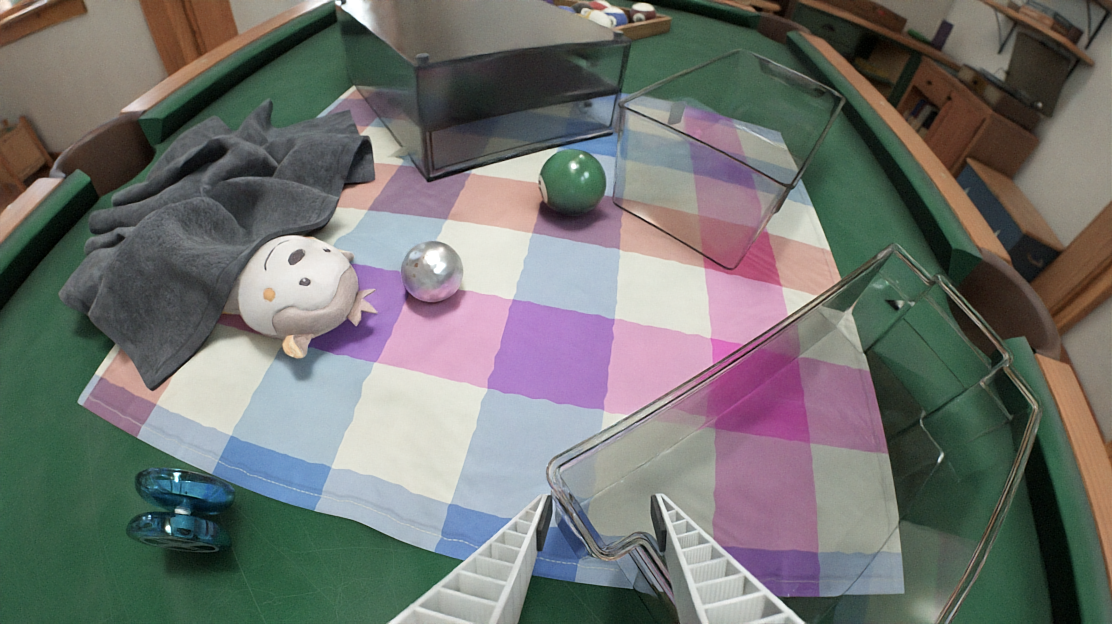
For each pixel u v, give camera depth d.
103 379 0.248
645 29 0.708
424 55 0.298
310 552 0.204
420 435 0.248
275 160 0.367
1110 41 0.807
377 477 0.230
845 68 0.677
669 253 0.351
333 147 0.354
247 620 0.177
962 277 0.365
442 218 0.361
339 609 0.188
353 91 0.514
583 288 0.322
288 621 0.180
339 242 0.323
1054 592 0.169
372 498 0.223
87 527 0.187
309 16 0.649
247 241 0.323
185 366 0.262
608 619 0.194
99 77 1.306
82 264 0.251
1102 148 0.982
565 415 0.262
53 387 0.239
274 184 0.315
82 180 0.339
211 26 1.183
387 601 0.193
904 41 1.868
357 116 0.469
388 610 0.191
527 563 0.119
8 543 0.166
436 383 0.267
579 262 0.338
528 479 0.237
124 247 0.235
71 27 1.087
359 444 0.242
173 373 0.256
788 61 0.771
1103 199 1.010
